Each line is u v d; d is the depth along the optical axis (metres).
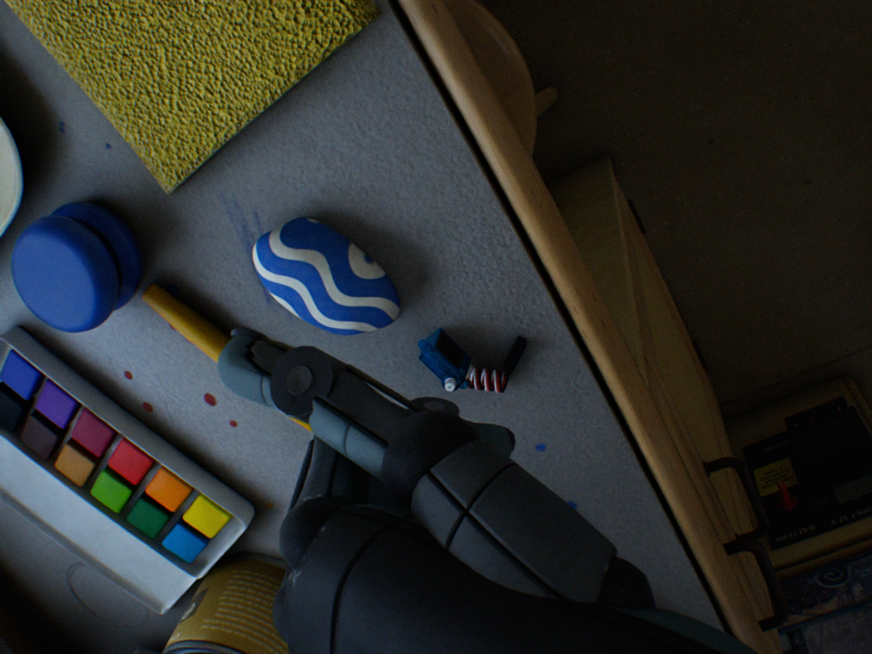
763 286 1.114
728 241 1.089
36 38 0.273
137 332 0.333
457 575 0.147
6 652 0.412
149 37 0.257
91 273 0.279
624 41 0.978
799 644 0.845
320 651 0.158
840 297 1.103
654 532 0.346
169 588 0.416
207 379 0.340
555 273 0.291
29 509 0.405
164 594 0.420
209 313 0.323
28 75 0.281
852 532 0.881
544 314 0.301
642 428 0.319
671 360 0.781
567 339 0.305
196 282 0.316
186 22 0.253
